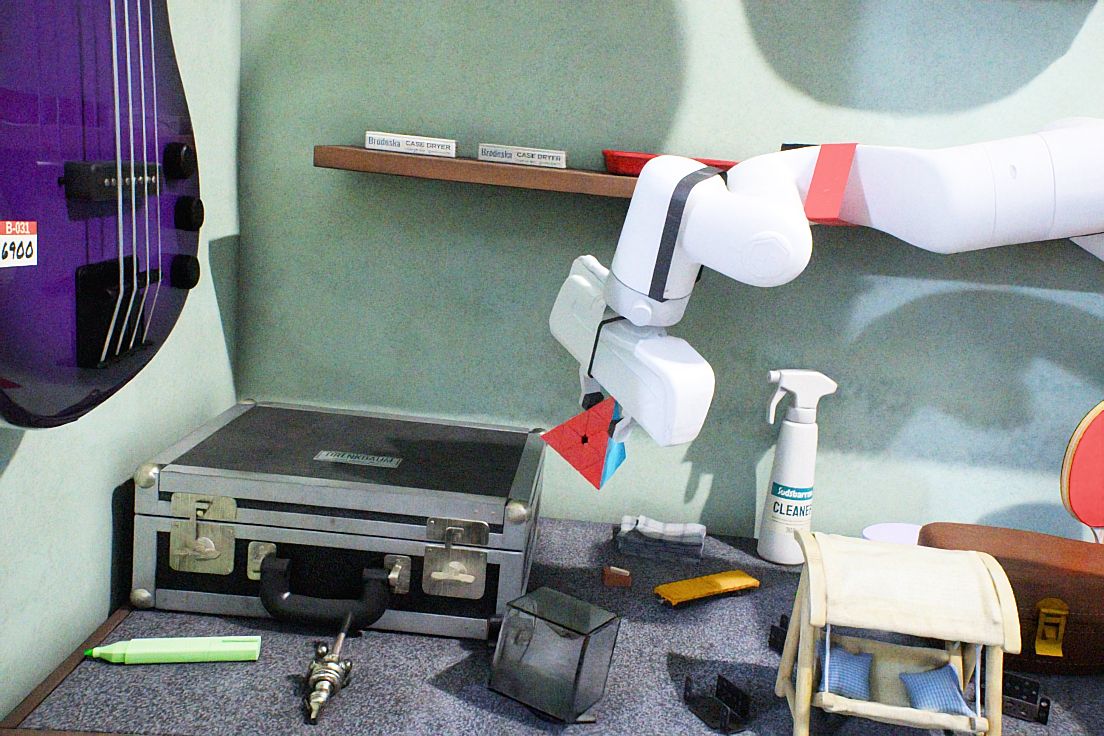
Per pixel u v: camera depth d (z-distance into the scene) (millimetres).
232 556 1002
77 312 604
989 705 877
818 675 911
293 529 995
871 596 872
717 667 1008
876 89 1239
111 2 581
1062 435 1322
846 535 1357
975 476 1336
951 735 940
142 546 1006
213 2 1152
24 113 539
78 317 605
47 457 876
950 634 856
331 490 985
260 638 959
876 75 1236
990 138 1249
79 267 602
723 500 1351
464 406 1332
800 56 1233
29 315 557
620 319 942
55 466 891
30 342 560
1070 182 814
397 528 989
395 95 1252
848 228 1274
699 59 1236
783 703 957
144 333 675
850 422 1325
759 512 1353
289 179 1276
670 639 1054
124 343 664
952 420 1322
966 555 913
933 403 1317
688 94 1244
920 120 1246
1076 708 1016
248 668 932
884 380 1313
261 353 1323
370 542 993
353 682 922
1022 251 1276
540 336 1310
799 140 1253
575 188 1098
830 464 1337
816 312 1296
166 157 705
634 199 872
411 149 1144
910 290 1288
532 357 1316
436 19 1233
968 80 1236
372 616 986
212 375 1241
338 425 1186
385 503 984
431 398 1331
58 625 931
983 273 1282
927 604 871
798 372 1238
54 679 897
